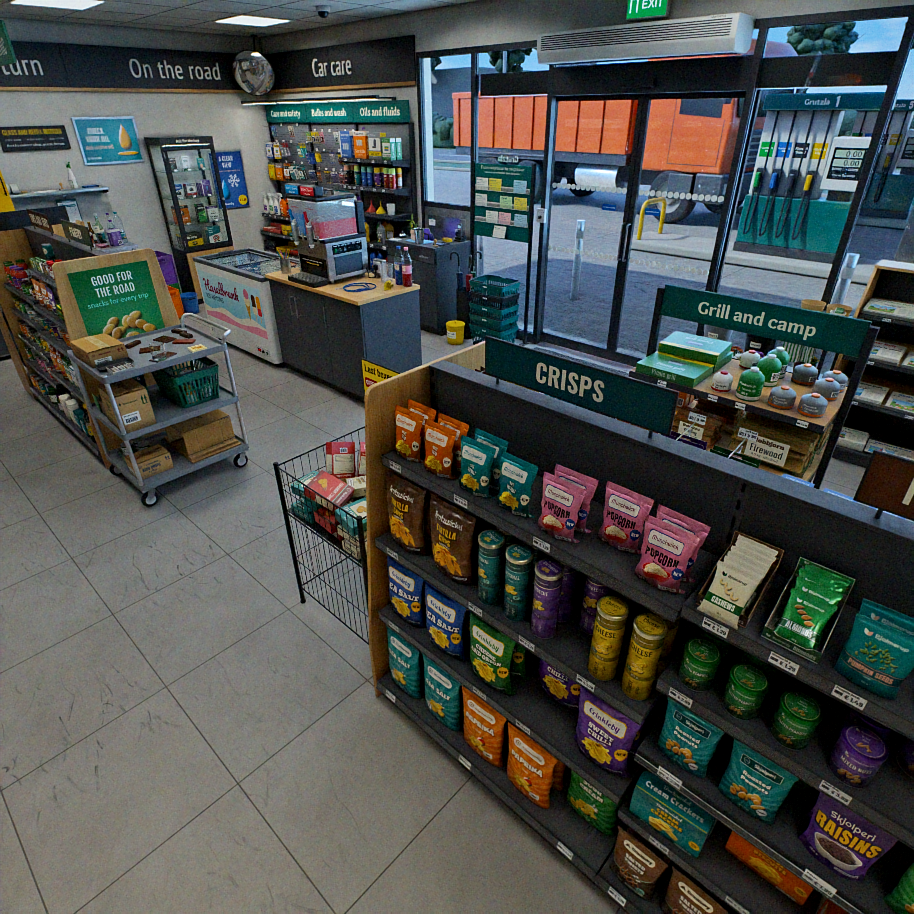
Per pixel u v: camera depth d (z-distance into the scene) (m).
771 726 1.198
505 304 5.520
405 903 1.741
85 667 2.500
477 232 5.828
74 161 6.160
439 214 6.180
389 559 2.011
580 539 1.474
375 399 1.763
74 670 2.487
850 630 1.175
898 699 1.035
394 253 6.133
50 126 5.895
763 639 1.158
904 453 3.773
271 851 1.868
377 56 5.912
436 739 2.078
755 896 1.375
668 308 3.005
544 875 1.803
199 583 2.948
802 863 1.210
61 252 3.949
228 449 3.829
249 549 3.177
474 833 1.912
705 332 4.475
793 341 2.656
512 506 1.557
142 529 3.337
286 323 5.013
